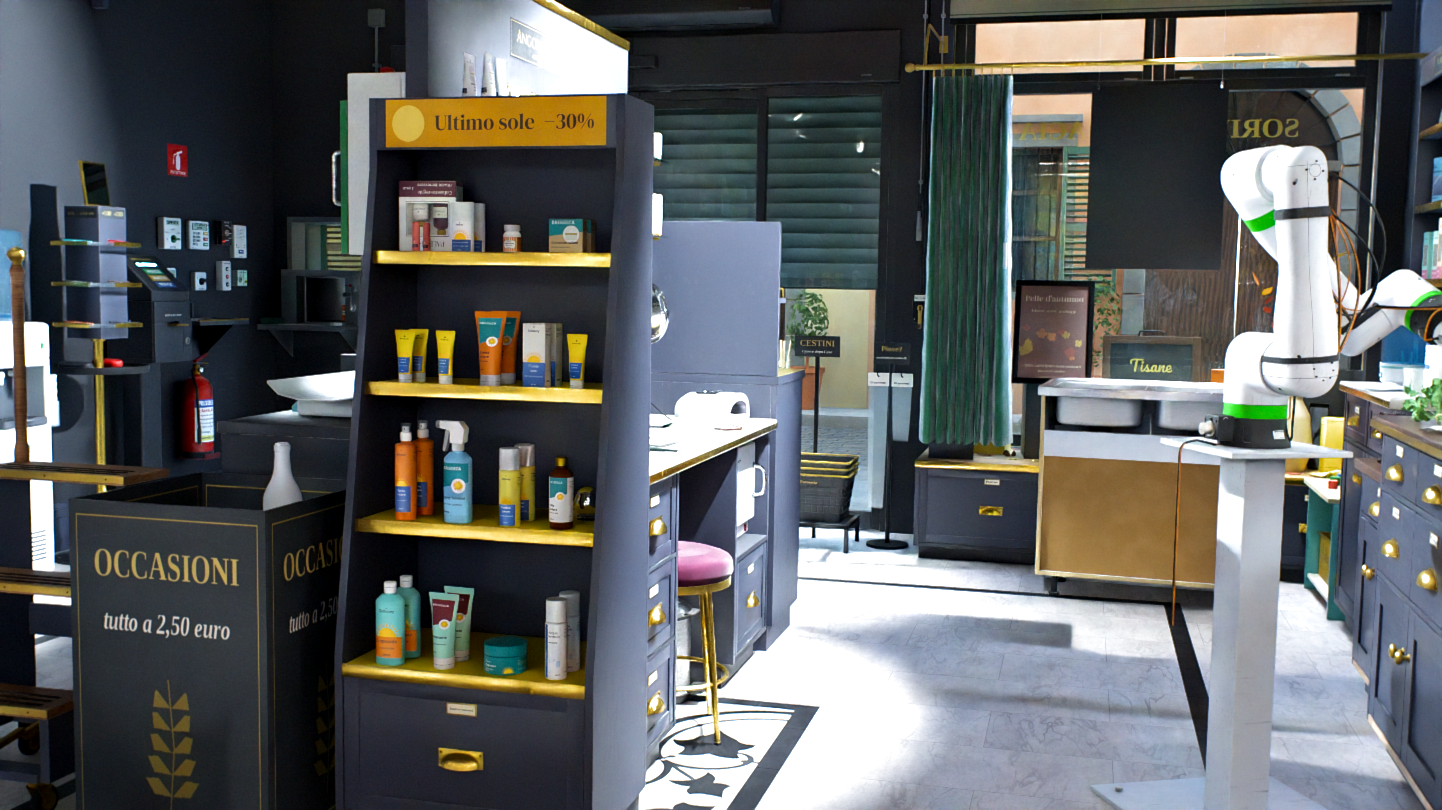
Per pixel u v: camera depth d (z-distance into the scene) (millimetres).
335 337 7578
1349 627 5024
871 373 6438
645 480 3065
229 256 7237
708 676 3886
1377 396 4413
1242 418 3066
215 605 2852
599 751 2833
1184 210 6345
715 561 3641
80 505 2916
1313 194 2835
